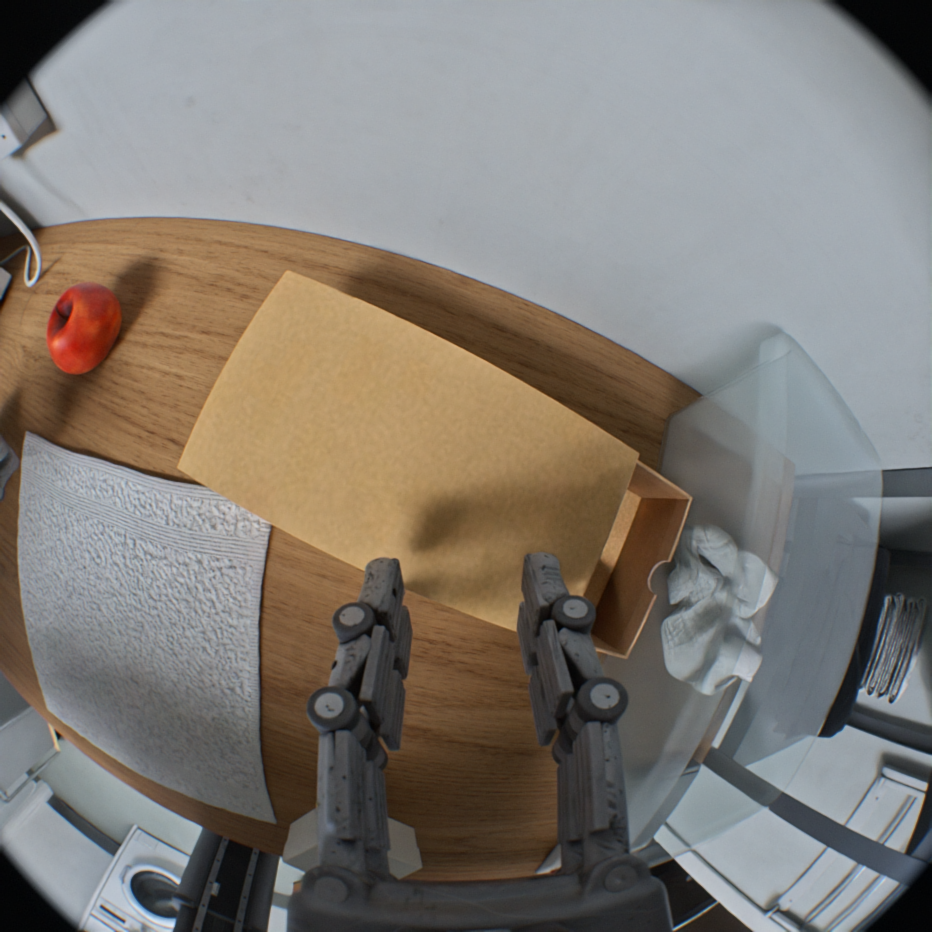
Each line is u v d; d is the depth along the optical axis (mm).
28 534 146
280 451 156
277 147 131
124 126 68
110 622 170
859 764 255
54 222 134
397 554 167
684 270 163
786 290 132
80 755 652
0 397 132
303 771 203
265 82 79
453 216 184
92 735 145
